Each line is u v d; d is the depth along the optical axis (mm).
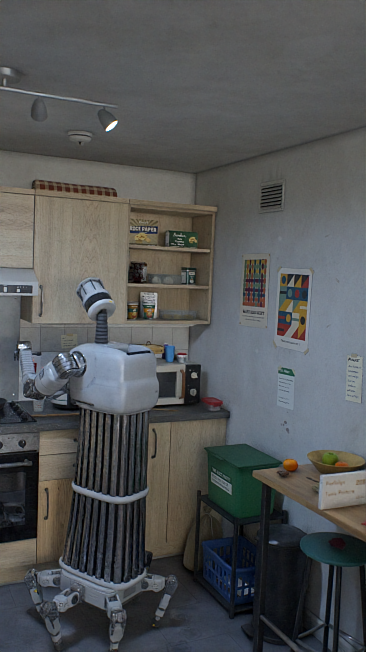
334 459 2741
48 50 1964
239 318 3738
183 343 4332
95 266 3674
